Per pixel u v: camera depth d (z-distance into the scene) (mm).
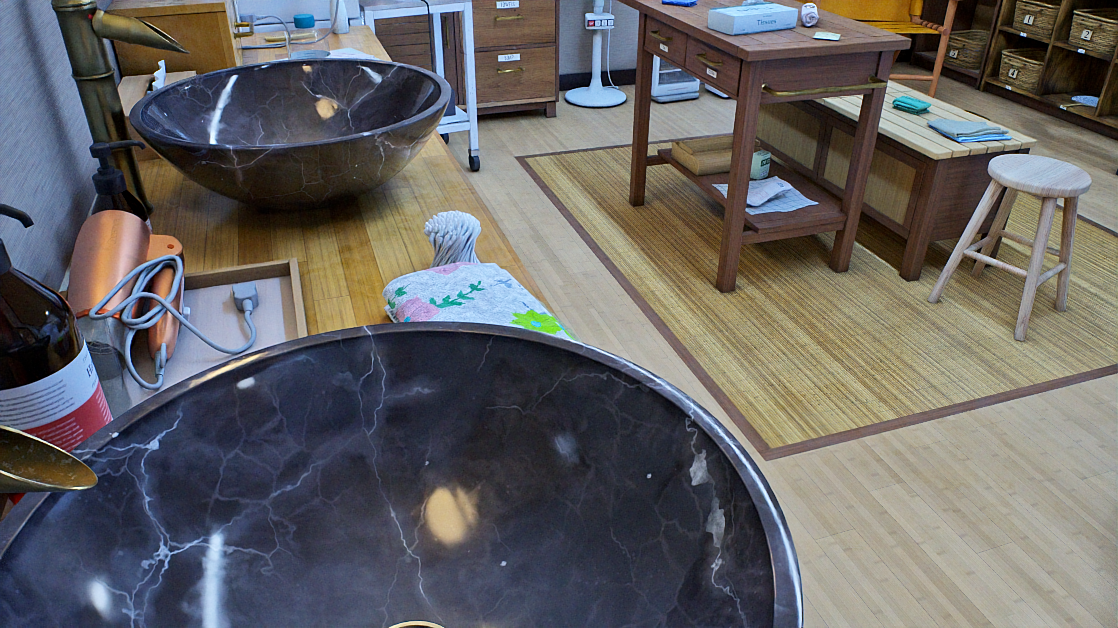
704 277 2541
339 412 575
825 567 1550
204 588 485
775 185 2527
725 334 2259
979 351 2191
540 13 3629
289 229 1058
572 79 4288
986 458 1818
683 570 465
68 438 579
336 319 867
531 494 555
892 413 1958
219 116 1182
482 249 1010
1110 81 3672
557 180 3225
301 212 1104
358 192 1058
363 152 969
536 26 3653
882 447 1851
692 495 487
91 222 843
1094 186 3218
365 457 572
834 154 2766
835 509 1682
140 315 861
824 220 2449
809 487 1738
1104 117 3751
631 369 547
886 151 2515
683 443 506
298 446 559
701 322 2313
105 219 844
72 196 1025
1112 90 3705
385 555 542
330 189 1007
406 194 1159
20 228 817
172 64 1468
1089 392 2032
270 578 510
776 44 2101
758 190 2530
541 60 3740
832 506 1690
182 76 1426
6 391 540
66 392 568
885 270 2591
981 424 1922
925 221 2417
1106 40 3657
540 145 3571
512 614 507
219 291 906
